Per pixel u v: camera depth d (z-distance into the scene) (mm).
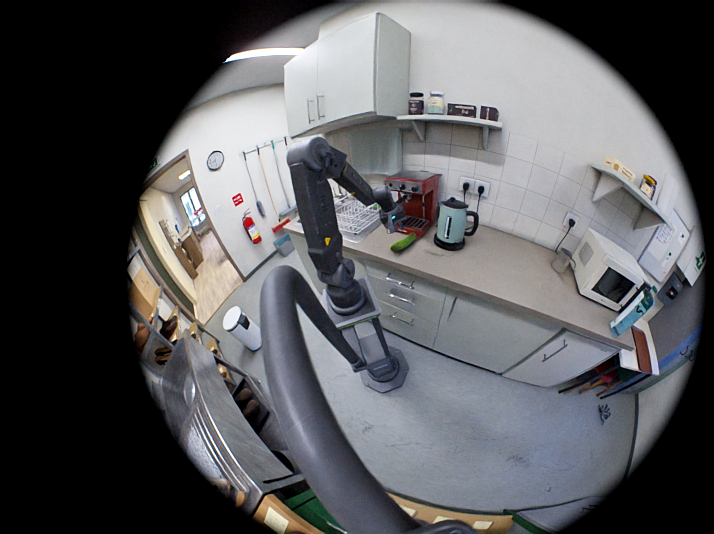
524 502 345
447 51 333
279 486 159
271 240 2088
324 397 70
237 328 940
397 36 243
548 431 770
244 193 1372
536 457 635
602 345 511
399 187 711
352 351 377
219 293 1597
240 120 723
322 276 444
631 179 267
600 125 266
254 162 1291
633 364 409
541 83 296
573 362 688
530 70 266
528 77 304
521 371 980
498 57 278
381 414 988
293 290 121
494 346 894
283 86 869
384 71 381
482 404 1033
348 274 462
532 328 671
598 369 693
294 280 138
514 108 471
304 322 1471
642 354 417
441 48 324
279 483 174
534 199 746
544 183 660
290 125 632
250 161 1227
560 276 707
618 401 674
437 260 750
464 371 1230
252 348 1131
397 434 889
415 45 331
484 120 490
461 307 789
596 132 309
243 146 1006
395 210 605
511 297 614
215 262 2147
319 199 308
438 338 1097
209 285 1687
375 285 986
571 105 296
